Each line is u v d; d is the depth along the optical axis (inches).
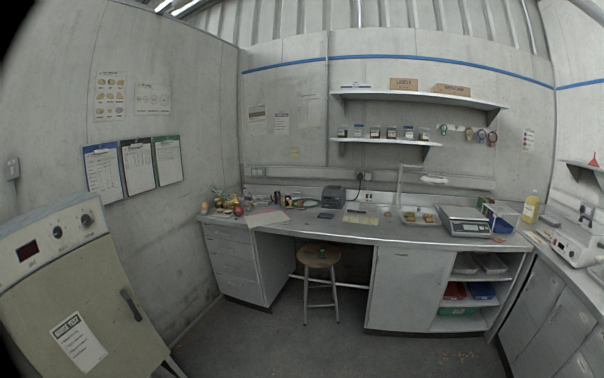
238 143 74.46
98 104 22.29
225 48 56.43
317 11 55.00
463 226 41.26
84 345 9.15
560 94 36.05
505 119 48.73
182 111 46.67
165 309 42.69
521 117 46.54
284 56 60.79
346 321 60.54
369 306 49.86
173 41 35.99
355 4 52.22
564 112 36.30
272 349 48.92
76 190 20.62
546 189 49.44
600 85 16.41
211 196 63.21
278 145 70.50
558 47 28.46
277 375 40.78
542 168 48.28
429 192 62.41
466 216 43.14
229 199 63.30
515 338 31.76
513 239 37.39
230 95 65.38
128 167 32.73
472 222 41.67
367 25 53.34
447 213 45.44
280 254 67.97
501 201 55.15
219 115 62.01
